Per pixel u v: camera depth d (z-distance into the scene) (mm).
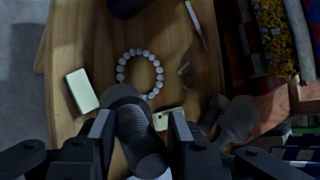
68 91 249
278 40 428
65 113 244
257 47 487
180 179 88
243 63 521
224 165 80
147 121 124
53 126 236
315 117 1686
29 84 692
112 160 271
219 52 410
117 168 273
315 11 342
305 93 771
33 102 695
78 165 57
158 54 330
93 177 62
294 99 664
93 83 269
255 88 496
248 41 490
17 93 662
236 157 79
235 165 80
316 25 345
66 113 245
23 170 62
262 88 487
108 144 103
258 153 78
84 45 266
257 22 474
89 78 266
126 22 304
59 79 244
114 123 125
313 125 1664
